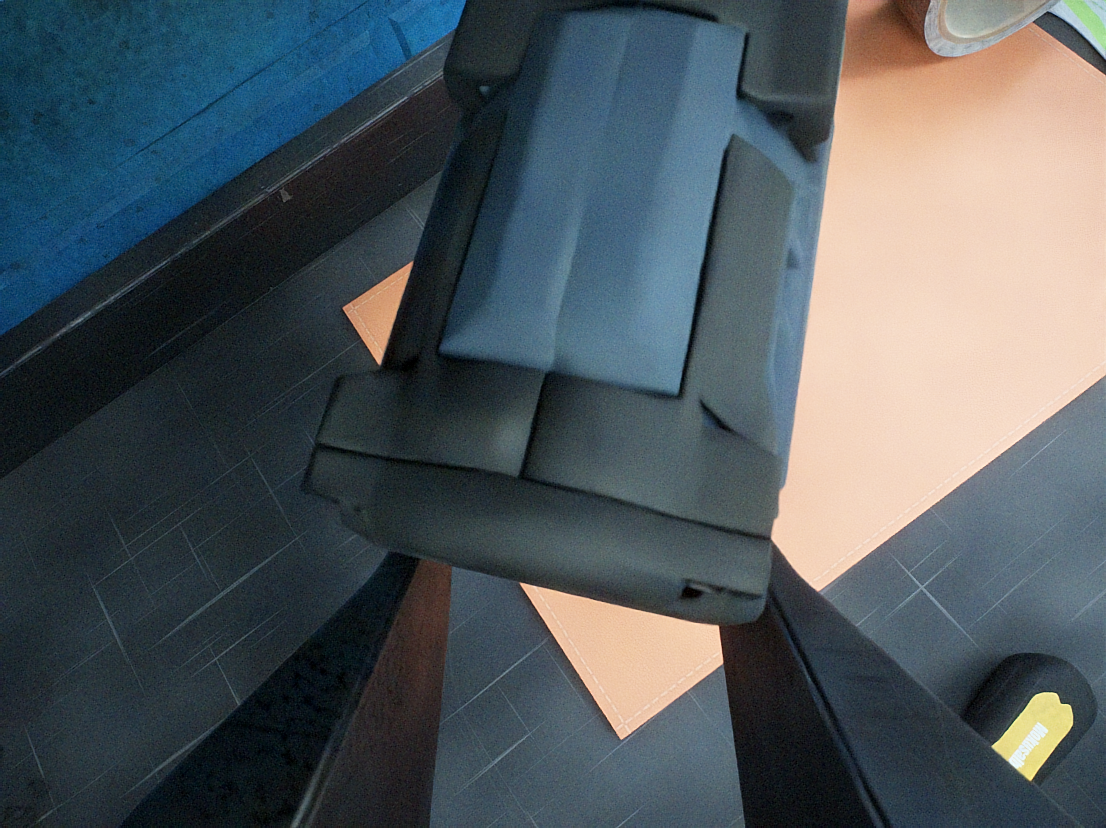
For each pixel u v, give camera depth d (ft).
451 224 0.263
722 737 0.762
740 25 0.263
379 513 0.225
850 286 0.896
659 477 0.213
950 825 0.208
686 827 0.739
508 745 0.786
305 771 0.231
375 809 0.278
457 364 0.229
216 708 0.840
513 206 0.233
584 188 0.231
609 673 0.784
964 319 0.863
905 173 0.938
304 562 0.885
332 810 0.234
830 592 0.795
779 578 0.316
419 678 0.340
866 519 0.802
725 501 0.214
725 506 0.213
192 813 0.218
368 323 0.969
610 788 0.760
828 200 0.939
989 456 0.807
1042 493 0.800
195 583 0.894
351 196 0.971
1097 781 0.706
